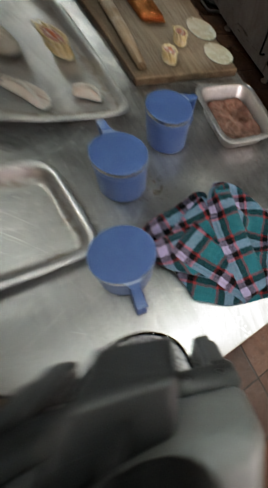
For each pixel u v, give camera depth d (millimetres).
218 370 137
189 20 766
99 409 88
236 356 1239
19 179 454
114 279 355
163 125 503
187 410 109
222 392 120
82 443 87
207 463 93
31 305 397
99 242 367
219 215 541
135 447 93
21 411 132
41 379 149
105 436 89
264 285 516
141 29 679
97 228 468
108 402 89
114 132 446
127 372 99
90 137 533
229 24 2123
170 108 511
